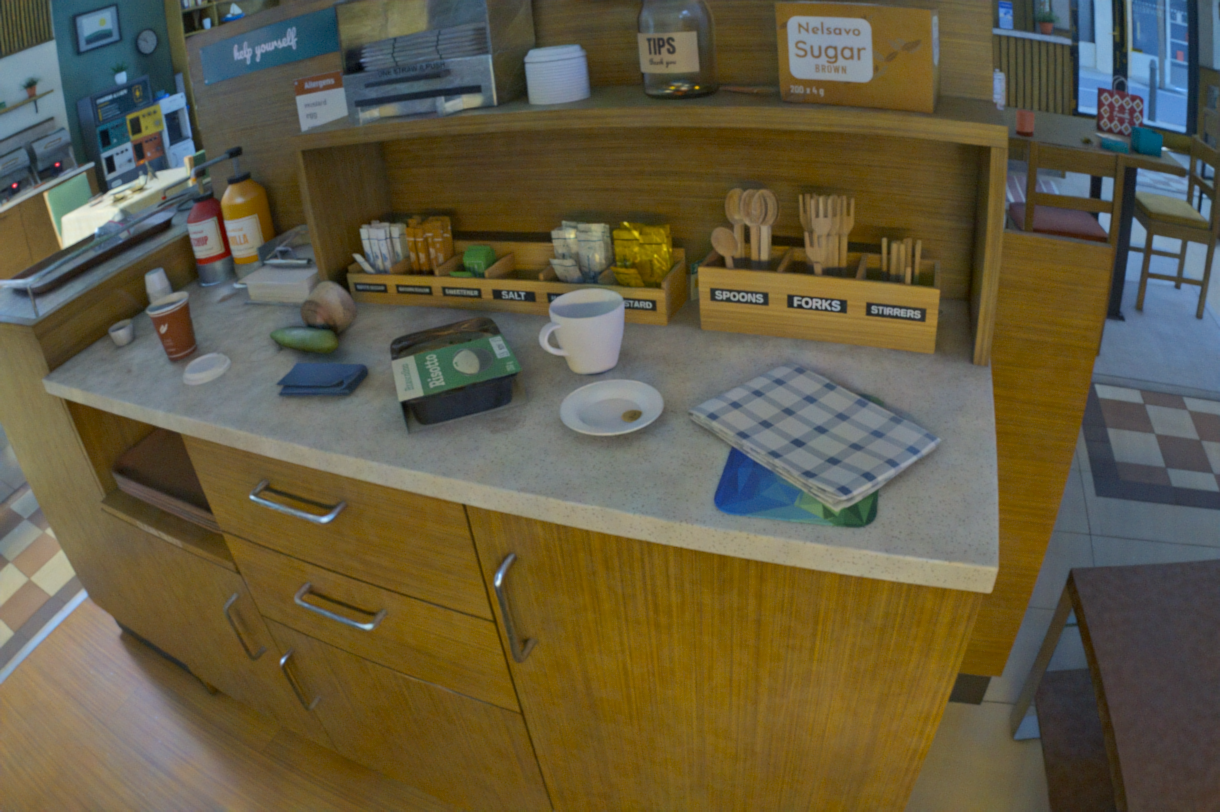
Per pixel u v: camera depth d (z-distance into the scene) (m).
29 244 4.691
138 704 1.548
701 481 0.717
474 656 0.922
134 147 6.139
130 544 1.284
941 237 0.981
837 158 0.988
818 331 0.931
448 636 0.922
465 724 1.035
